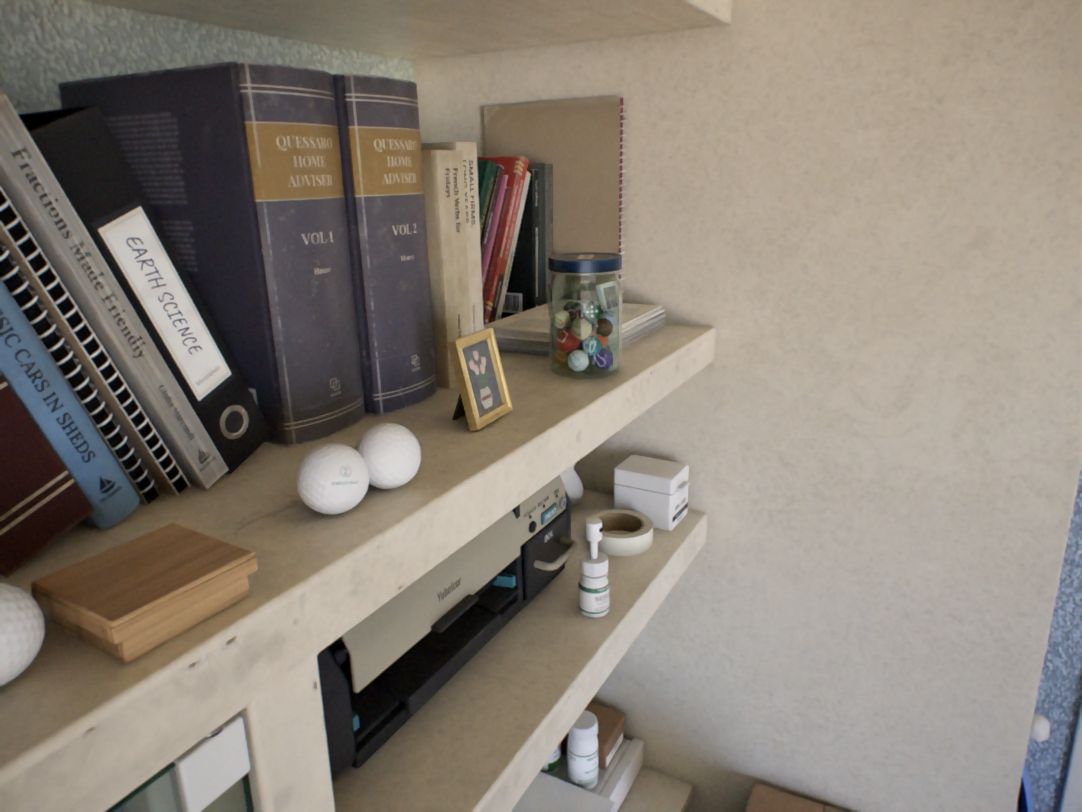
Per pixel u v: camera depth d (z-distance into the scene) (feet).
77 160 1.335
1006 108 2.515
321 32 2.815
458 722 2.156
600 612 2.630
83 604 1.057
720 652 3.591
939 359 2.806
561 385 2.364
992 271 2.653
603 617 2.643
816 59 2.747
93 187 1.365
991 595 2.934
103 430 1.455
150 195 1.875
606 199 3.236
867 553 3.125
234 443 1.706
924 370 2.840
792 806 3.489
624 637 2.649
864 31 2.653
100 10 2.319
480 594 2.571
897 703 3.232
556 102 3.236
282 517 1.490
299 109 1.730
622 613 2.664
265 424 1.779
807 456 3.141
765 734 3.588
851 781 3.433
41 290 1.321
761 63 2.838
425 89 3.574
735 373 3.198
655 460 3.397
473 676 2.350
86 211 1.359
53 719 0.947
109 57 2.358
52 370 1.327
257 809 1.248
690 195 3.095
